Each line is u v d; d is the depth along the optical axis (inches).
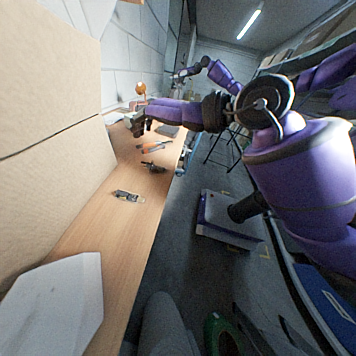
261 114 5.36
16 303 3.58
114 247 7.26
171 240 36.76
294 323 25.14
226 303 25.99
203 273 30.95
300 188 5.11
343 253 5.73
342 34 35.95
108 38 18.32
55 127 4.88
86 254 5.22
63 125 5.29
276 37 79.45
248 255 36.12
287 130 4.98
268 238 41.64
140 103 21.29
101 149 9.44
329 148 3.97
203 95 162.97
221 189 57.82
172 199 48.67
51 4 11.48
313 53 41.78
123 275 6.23
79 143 6.94
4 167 3.55
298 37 70.77
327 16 58.82
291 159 4.80
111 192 10.34
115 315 4.87
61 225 6.79
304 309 27.23
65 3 12.34
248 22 68.46
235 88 27.64
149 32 29.37
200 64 28.02
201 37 110.84
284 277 31.82
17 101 3.13
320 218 5.28
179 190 52.85
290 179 5.25
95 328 4.07
